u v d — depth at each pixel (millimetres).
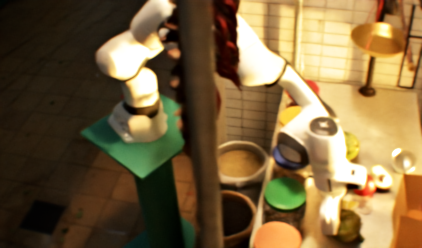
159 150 1666
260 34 1842
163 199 1893
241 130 2171
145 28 1346
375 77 1835
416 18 1639
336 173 1169
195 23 372
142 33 1368
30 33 4052
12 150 2939
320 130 1126
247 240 1808
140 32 1372
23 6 4471
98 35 3939
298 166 1326
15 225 2490
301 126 1181
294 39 1757
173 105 1847
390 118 1711
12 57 3774
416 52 1722
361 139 1638
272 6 1755
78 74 3526
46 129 3075
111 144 1701
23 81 3505
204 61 395
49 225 2500
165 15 1283
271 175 1402
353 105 1777
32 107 3259
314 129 1132
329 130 1123
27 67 3645
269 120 2097
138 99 1602
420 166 1524
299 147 1174
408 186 1312
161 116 1712
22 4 4508
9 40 3989
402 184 1272
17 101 3322
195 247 1926
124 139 1706
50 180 2732
